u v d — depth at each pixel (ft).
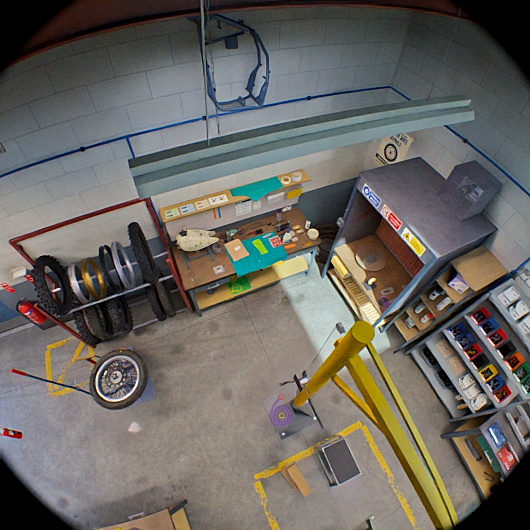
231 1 2.684
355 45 8.045
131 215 9.756
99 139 7.289
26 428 10.025
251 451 10.120
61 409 10.603
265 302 13.614
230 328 12.845
